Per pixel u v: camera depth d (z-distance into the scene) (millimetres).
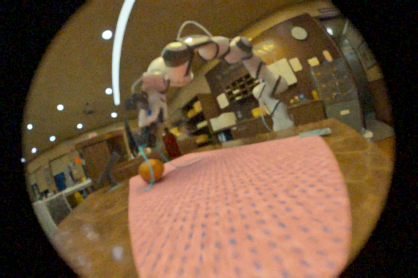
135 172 560
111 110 2698
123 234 82
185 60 280
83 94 1277
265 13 894
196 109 2533
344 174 54
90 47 550
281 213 66
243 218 80
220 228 77
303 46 850
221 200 121
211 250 56
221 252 52
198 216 102
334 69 504
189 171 294
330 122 215
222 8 857
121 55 1153
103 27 419
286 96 1425
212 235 71
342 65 383
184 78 357
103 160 445
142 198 187
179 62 276
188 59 286
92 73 1035
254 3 693
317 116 885
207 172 240
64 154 1834
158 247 63
